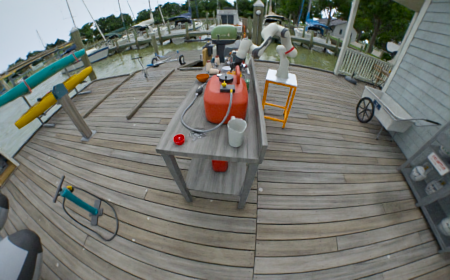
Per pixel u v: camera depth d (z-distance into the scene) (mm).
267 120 2128
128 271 848
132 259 929
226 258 971
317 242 961
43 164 1629
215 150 734
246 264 925
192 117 927
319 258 859
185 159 1696
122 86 3426
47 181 1420
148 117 2320
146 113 2399
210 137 798
